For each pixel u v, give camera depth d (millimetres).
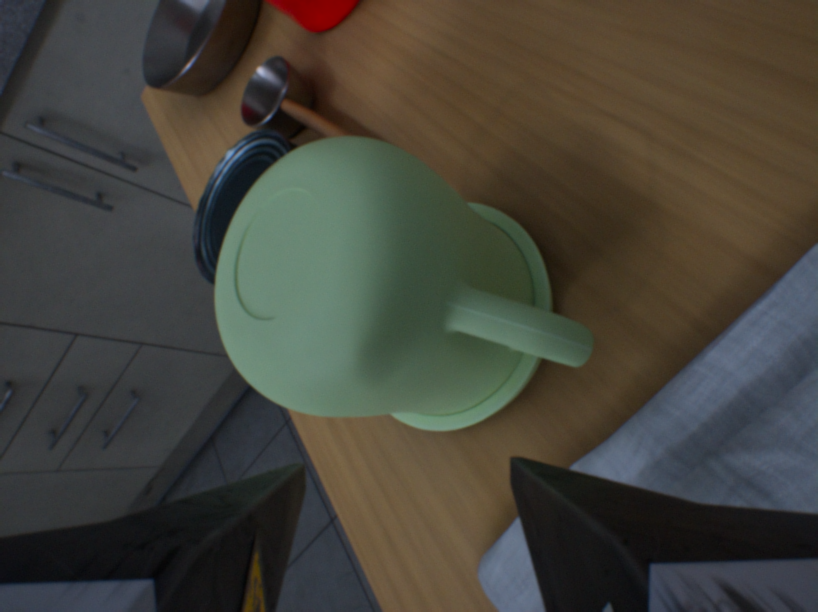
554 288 177
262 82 300
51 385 1154
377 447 208
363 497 207
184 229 1070
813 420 114
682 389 136
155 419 1412
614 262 166
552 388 169
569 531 66
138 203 981
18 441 1211
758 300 133
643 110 172
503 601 151
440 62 237
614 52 183
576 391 164
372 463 208
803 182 139
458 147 218
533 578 147
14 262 932
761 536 52
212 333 1310
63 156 864
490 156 207
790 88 146
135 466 1502
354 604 1196
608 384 158
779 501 116
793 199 140
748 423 130
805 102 143
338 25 296
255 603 69
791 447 115
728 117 155
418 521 189
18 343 1043
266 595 76
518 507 98
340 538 1268
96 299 1070
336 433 224
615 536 52
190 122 389
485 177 206
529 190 192
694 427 135
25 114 792
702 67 163
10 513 1358
